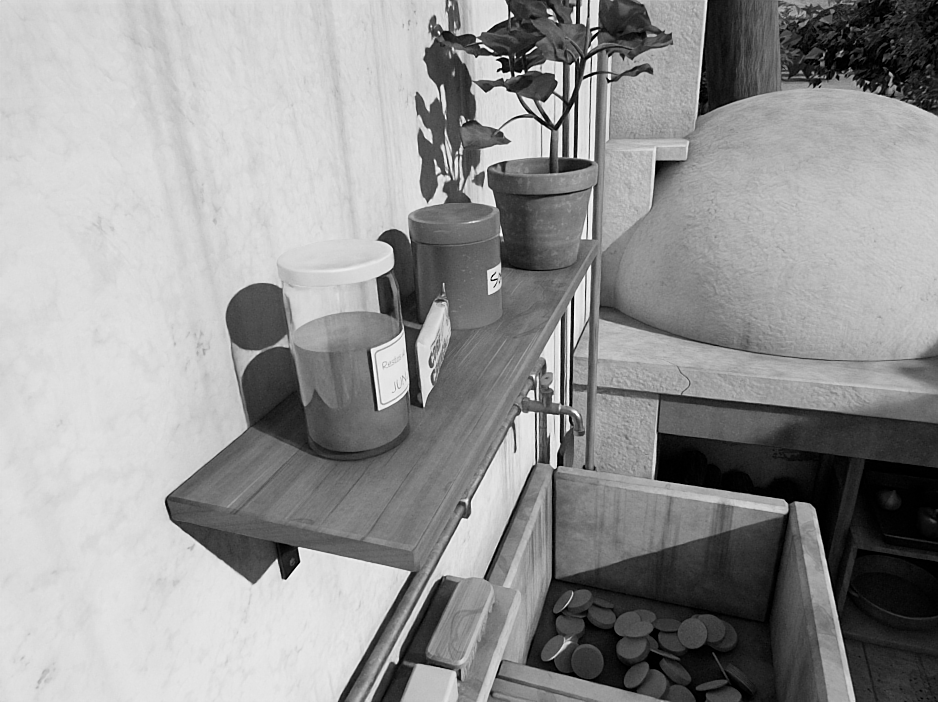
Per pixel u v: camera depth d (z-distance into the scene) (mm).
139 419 444
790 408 1909
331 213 653
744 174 2022
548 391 1331
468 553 1210
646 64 834
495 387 594
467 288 703
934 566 2396
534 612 1565
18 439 364
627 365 2002
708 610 1625
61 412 388
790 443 1953
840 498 2093
